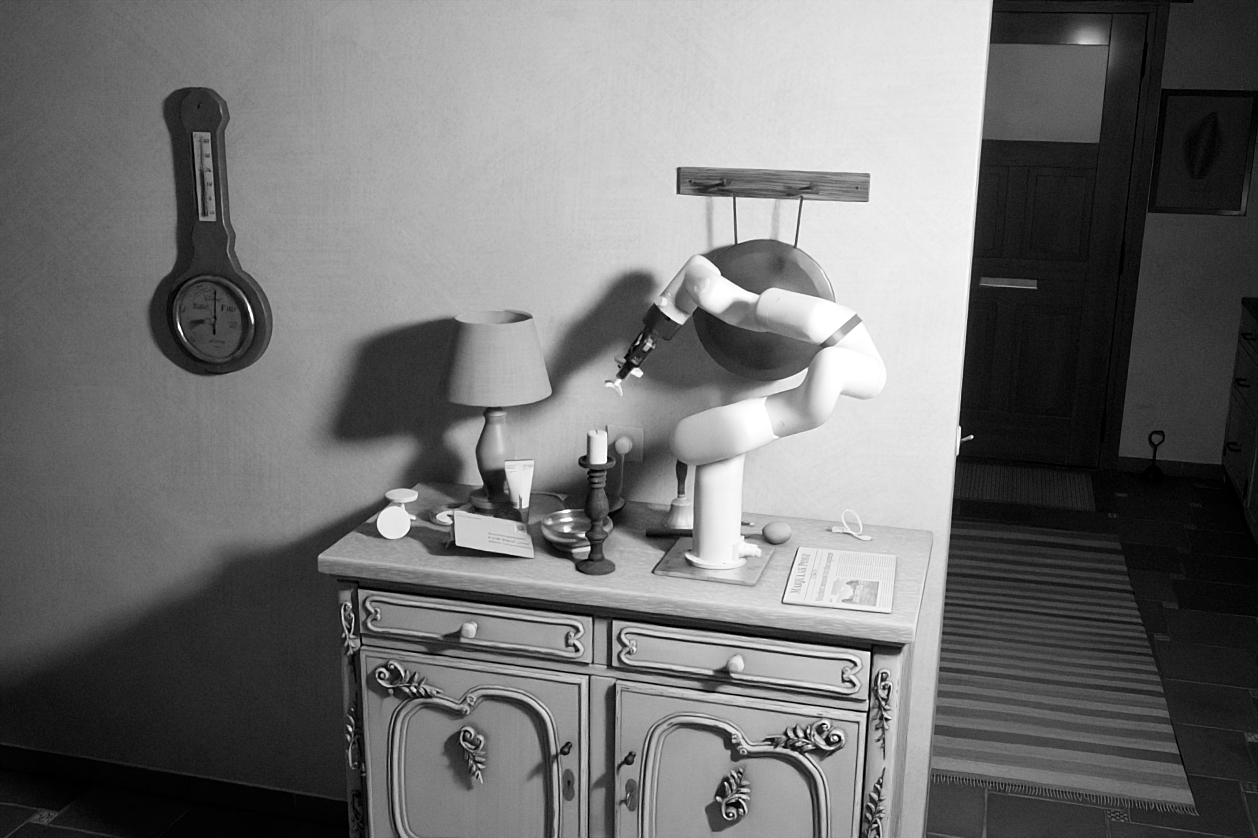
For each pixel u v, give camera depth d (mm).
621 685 2679
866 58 2752
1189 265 6358
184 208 3247
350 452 3303
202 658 3583
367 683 2837
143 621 3601
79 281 3377
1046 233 6492
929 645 3045
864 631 2499
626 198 2958
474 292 3109
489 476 3025
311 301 3224
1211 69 6118
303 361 3271
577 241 3013
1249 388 6017
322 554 2774
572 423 3131
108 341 3401
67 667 3710
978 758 3980
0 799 3712
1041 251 6520
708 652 2617
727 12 2800
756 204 2888
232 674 3571
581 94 2924
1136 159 6297
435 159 3049
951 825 3648
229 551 3471
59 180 3316
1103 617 4970
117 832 3566
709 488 2669
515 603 2709
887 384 2915
